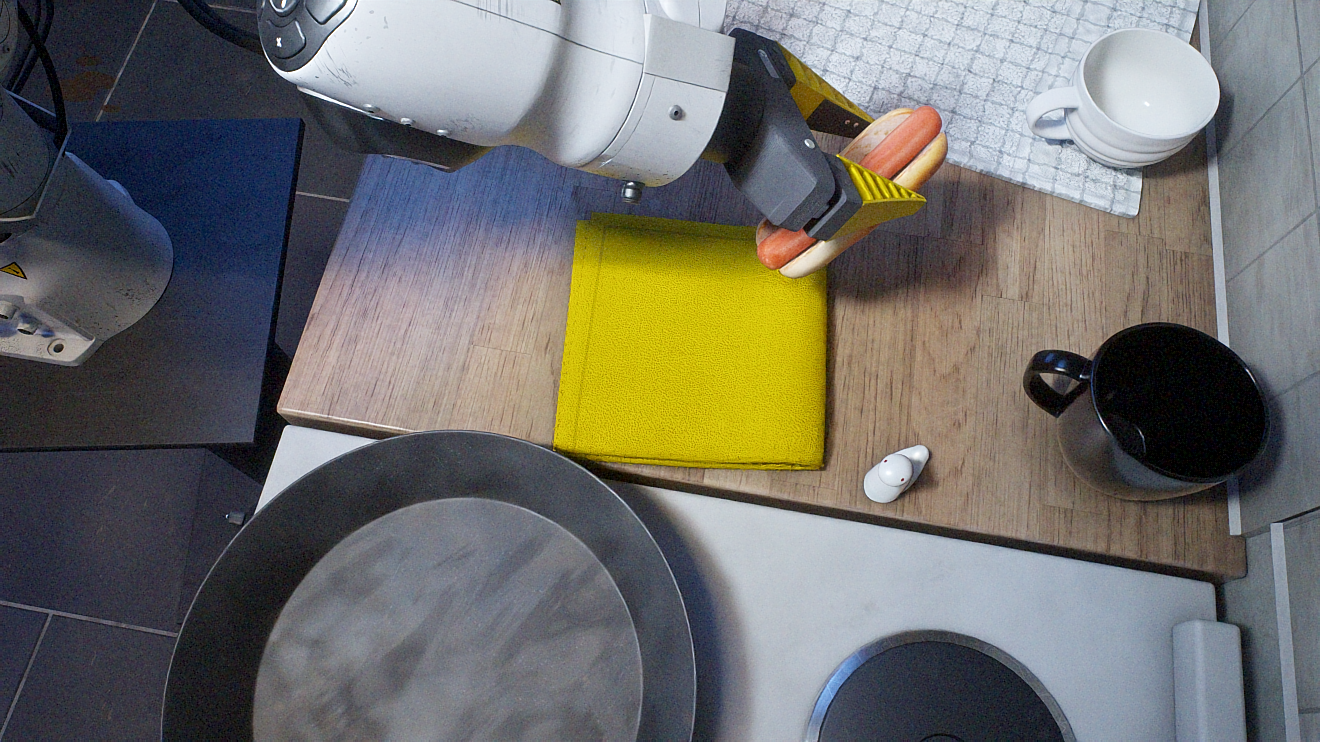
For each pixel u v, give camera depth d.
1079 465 0.549
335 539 0.557
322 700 0.525
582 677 0.530
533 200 0.663
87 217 0.751
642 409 0.587
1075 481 0.586
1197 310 0.632
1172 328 0.527
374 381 0.609
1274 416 0.555
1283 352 0.556
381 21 0.321
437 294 0.634
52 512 1.498
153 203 0.880
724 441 0.580
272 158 0.900
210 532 1.474
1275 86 0.612
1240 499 0.576
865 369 0.614
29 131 0.682
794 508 0.599
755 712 0.536
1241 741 0.503
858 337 0.623
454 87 0.345
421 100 0.347
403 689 0.528
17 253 0.718
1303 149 0.569
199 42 1.861
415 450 0.544
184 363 0.818
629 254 0.630
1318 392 0.518
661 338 0.606
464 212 0.659
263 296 0.843
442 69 0.338
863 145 0.540
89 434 0.792
